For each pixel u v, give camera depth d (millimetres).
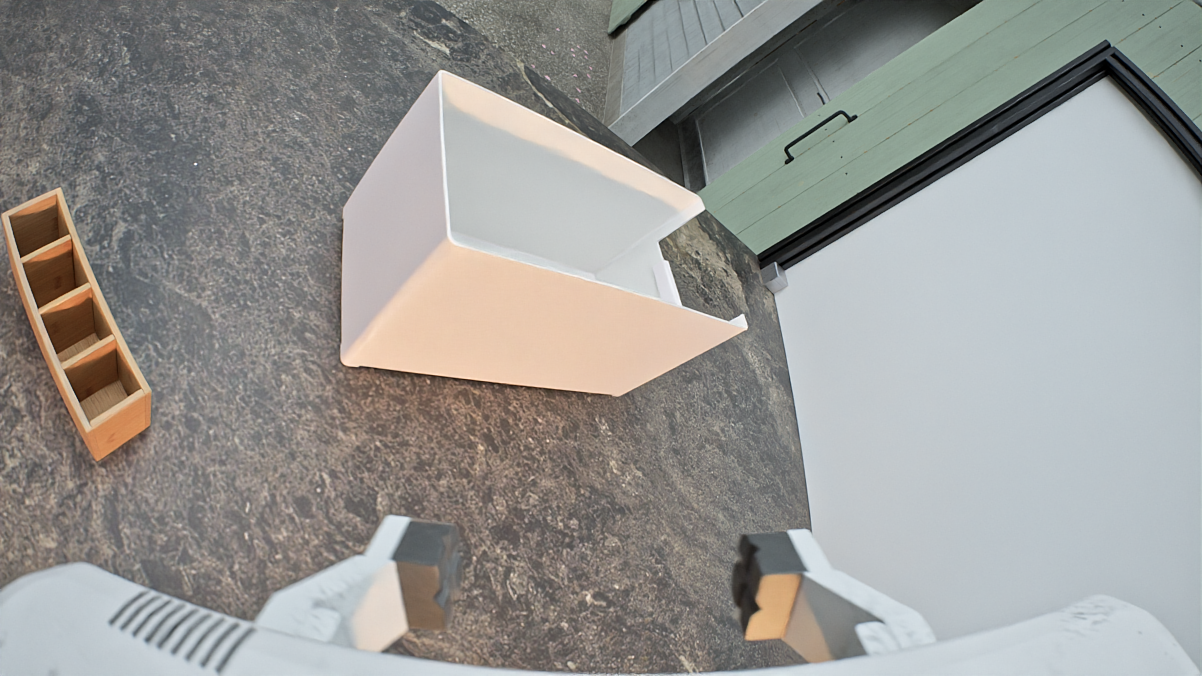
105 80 295
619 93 2957
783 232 1291
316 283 392
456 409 438
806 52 2885
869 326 838
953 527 593
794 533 107
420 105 348
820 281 960
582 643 414
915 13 2277
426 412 416
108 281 267
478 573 383
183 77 356
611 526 497
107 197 280
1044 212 643
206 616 59
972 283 713
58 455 207
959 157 791
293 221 397
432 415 419
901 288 816
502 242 543
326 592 80
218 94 380
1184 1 504
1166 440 396
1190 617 278
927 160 827
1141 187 506
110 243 275
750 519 658
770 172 1439
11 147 219
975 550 554
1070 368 542
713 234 954
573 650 405
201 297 318
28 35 233
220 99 380
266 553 284
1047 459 526
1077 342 545
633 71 2992
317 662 57
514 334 397
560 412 517
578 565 450
